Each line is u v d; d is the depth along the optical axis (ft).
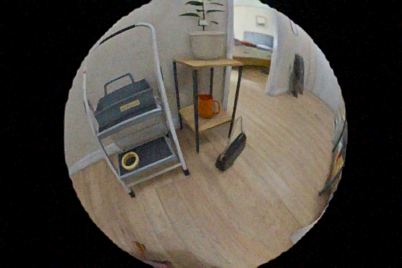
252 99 4.990
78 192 1.382
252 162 2.763
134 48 1.662
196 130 2.452
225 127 3.634
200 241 1.517
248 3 5.587
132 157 1.874
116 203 1.819
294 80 5.345
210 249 1.384
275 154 2.913
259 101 4.903
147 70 2.157
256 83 6.552
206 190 2.292
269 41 8.670
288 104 4.993
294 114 4.385
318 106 5.565
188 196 2.188
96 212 1.368
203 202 2.107
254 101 4.871
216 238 1.564
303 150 2.959
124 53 1.600
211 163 2.758
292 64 4.787
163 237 1.507
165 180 2.411
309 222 1.238
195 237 1.578
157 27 1.585
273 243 1.252
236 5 7.806
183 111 3.044
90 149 2.211
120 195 1.991
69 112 1.174
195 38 1.620
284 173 2.479
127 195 2.032
